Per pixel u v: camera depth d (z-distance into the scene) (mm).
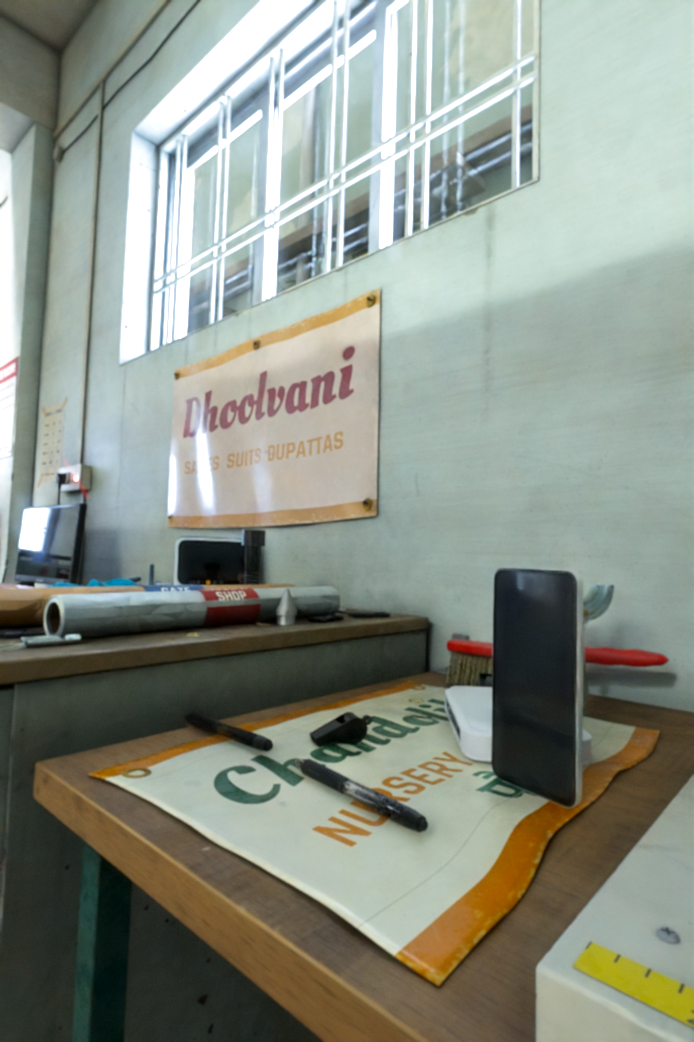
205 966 612
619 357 781
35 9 2192
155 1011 569
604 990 184
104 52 2071
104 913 443
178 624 683
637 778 464
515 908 285
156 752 488
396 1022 214
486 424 912
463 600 919
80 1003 445
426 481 984
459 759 494
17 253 2344
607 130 813
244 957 273
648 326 758
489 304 923
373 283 1099
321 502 1146
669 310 742
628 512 759
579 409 813
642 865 261
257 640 670
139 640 602
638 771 480
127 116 1902
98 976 439
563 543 816
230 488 1344
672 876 253
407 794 414
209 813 374
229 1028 634
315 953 248
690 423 717
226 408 1383
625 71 801
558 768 405
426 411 994
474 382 932
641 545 746
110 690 542
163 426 1604
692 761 509
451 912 276
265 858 320
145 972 562
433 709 655
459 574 927
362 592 1065
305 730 563
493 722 454
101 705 535
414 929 263
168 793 405
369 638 829
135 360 1745
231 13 1508
